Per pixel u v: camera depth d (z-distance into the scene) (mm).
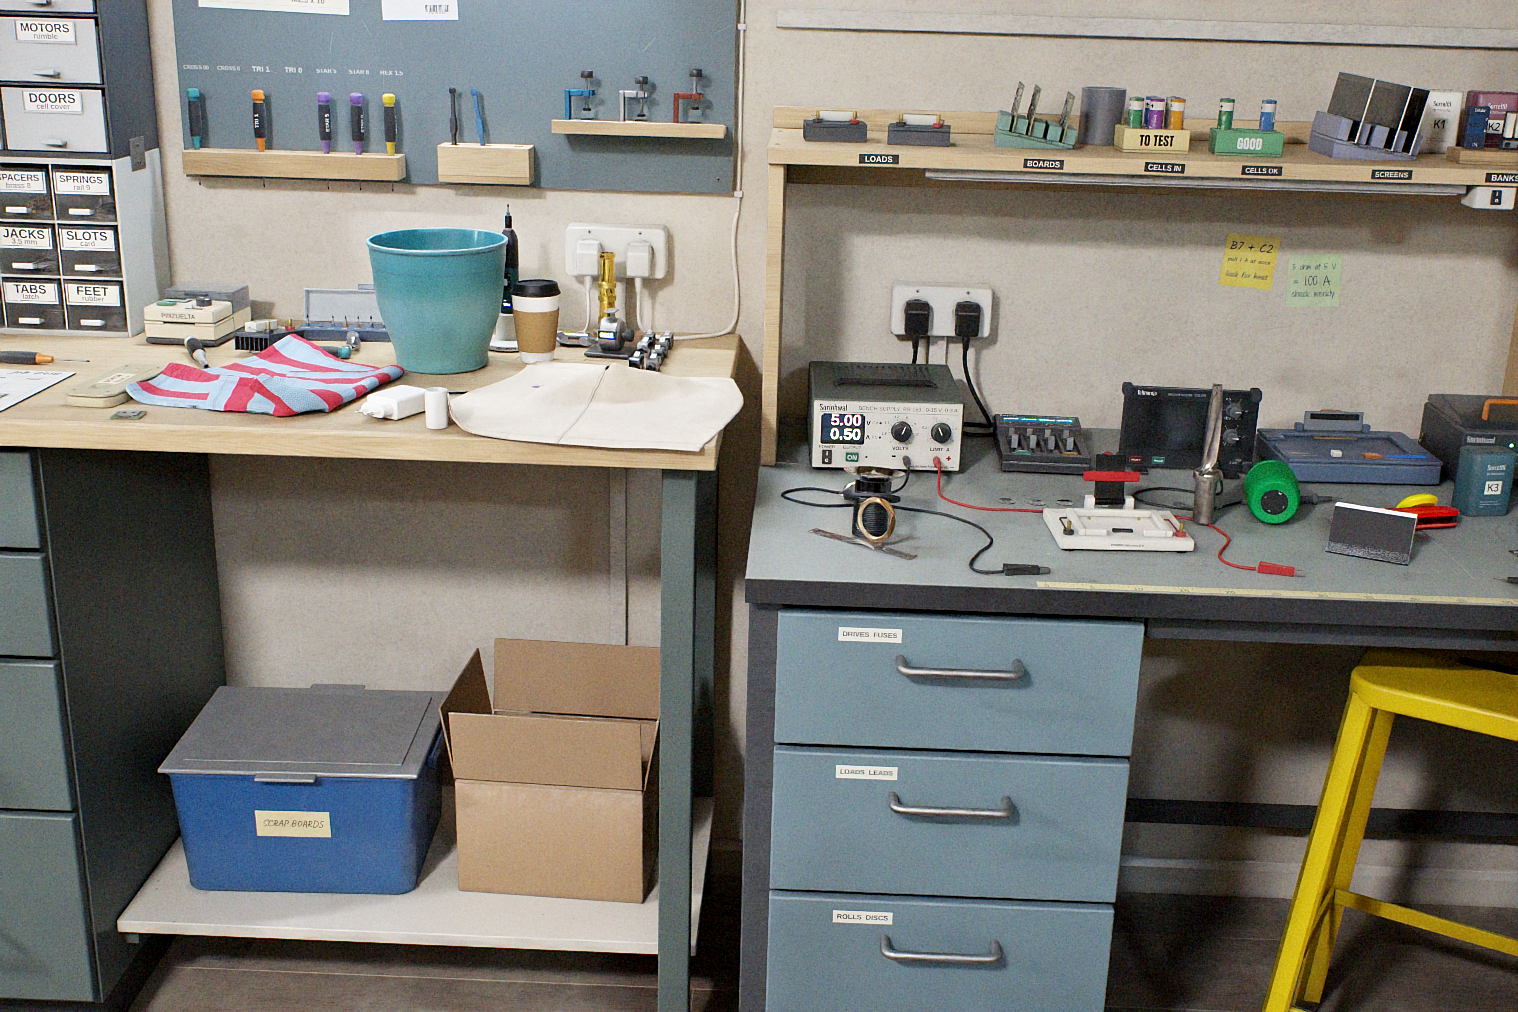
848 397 2165
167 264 2421
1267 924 2611
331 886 2287
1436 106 2191
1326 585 1836
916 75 2313
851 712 1871
